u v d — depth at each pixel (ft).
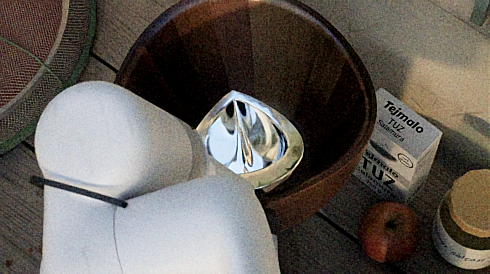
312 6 4.022
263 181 2.912
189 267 1.965
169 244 1.967
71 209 2.047
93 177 2.036
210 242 1.952
